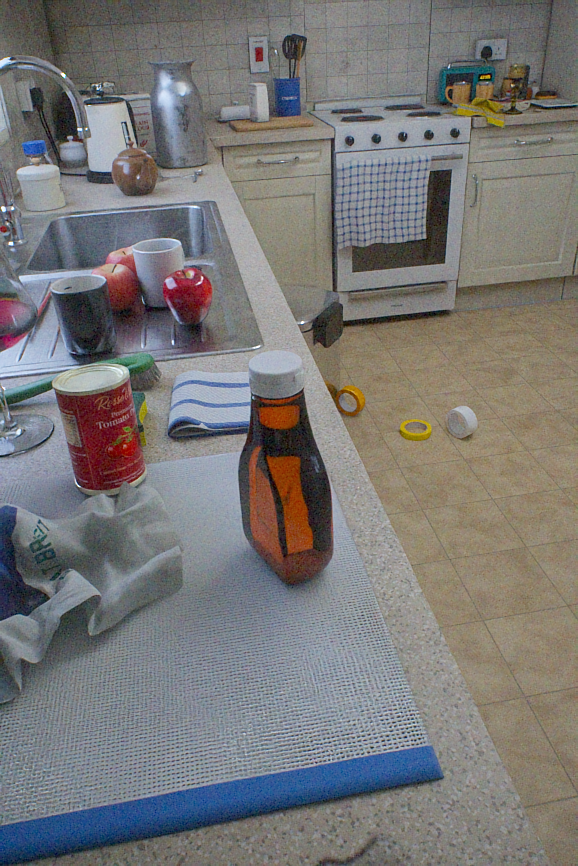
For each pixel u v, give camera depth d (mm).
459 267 3242
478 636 1662
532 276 3335
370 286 3186
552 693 1517
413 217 2980
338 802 412
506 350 3024
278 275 3106
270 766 433
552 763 1378
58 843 395
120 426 657
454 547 1939
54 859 390
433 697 471
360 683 483
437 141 2908
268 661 502
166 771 431
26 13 2471
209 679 492
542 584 1802
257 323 1057
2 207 1440
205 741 448
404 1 3139
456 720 456
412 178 2899
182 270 1031
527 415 2541
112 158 1995
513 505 2090
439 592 1792
